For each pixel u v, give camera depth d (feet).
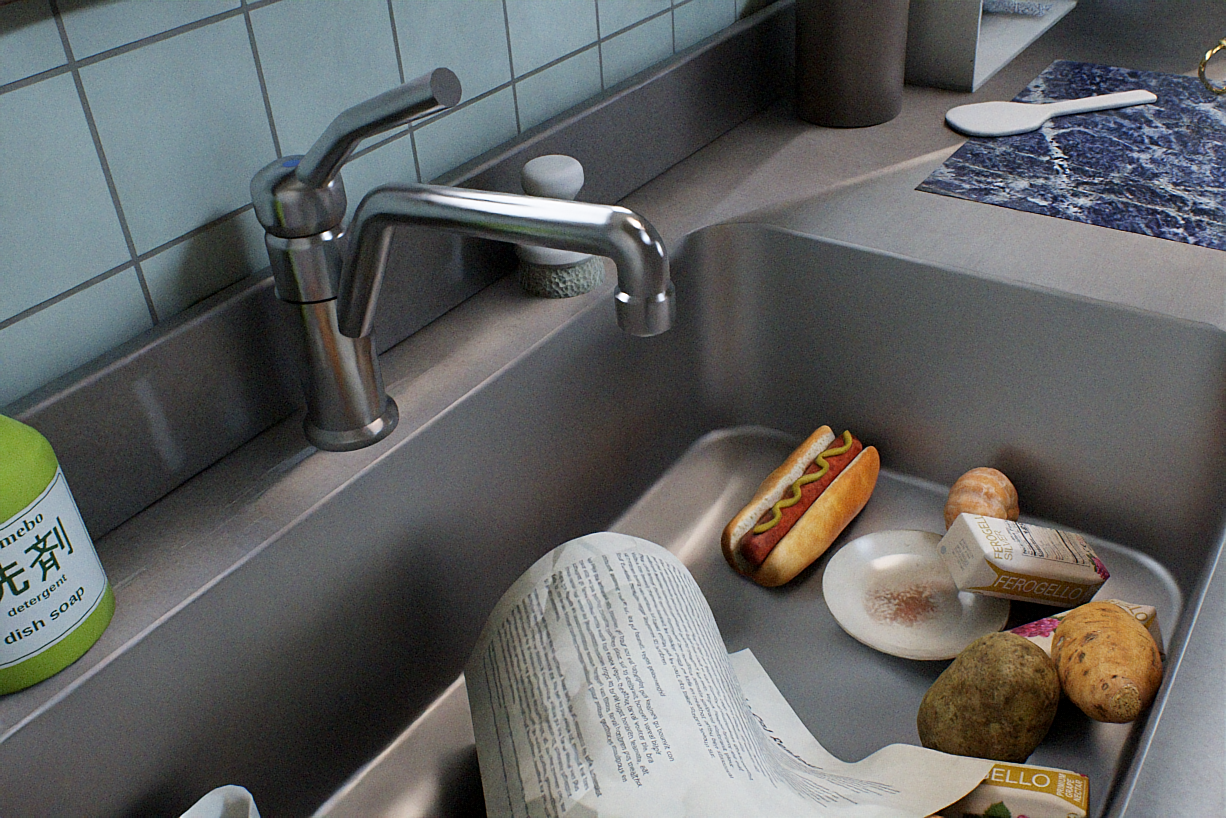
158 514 1.898
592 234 1.445
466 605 2.300
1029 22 3.874
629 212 1.441
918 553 2.487
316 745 2.027
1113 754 2.052
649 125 2.866
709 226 2.709
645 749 1.588
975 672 1.904
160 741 1.733
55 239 1.706
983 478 2.443
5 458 1.460
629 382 2.617
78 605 1.589
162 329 1.868
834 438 2.735
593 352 2.467
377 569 2.055
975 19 3.242
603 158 2.739
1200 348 2.208
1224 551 1.646
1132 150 2.916
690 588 2.029
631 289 1.450
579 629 1.839
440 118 2.326
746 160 3.032
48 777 1.581
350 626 2.030
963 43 3.298
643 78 2.806
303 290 1.855
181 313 1.911
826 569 2.427
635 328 1.472
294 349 1.936
